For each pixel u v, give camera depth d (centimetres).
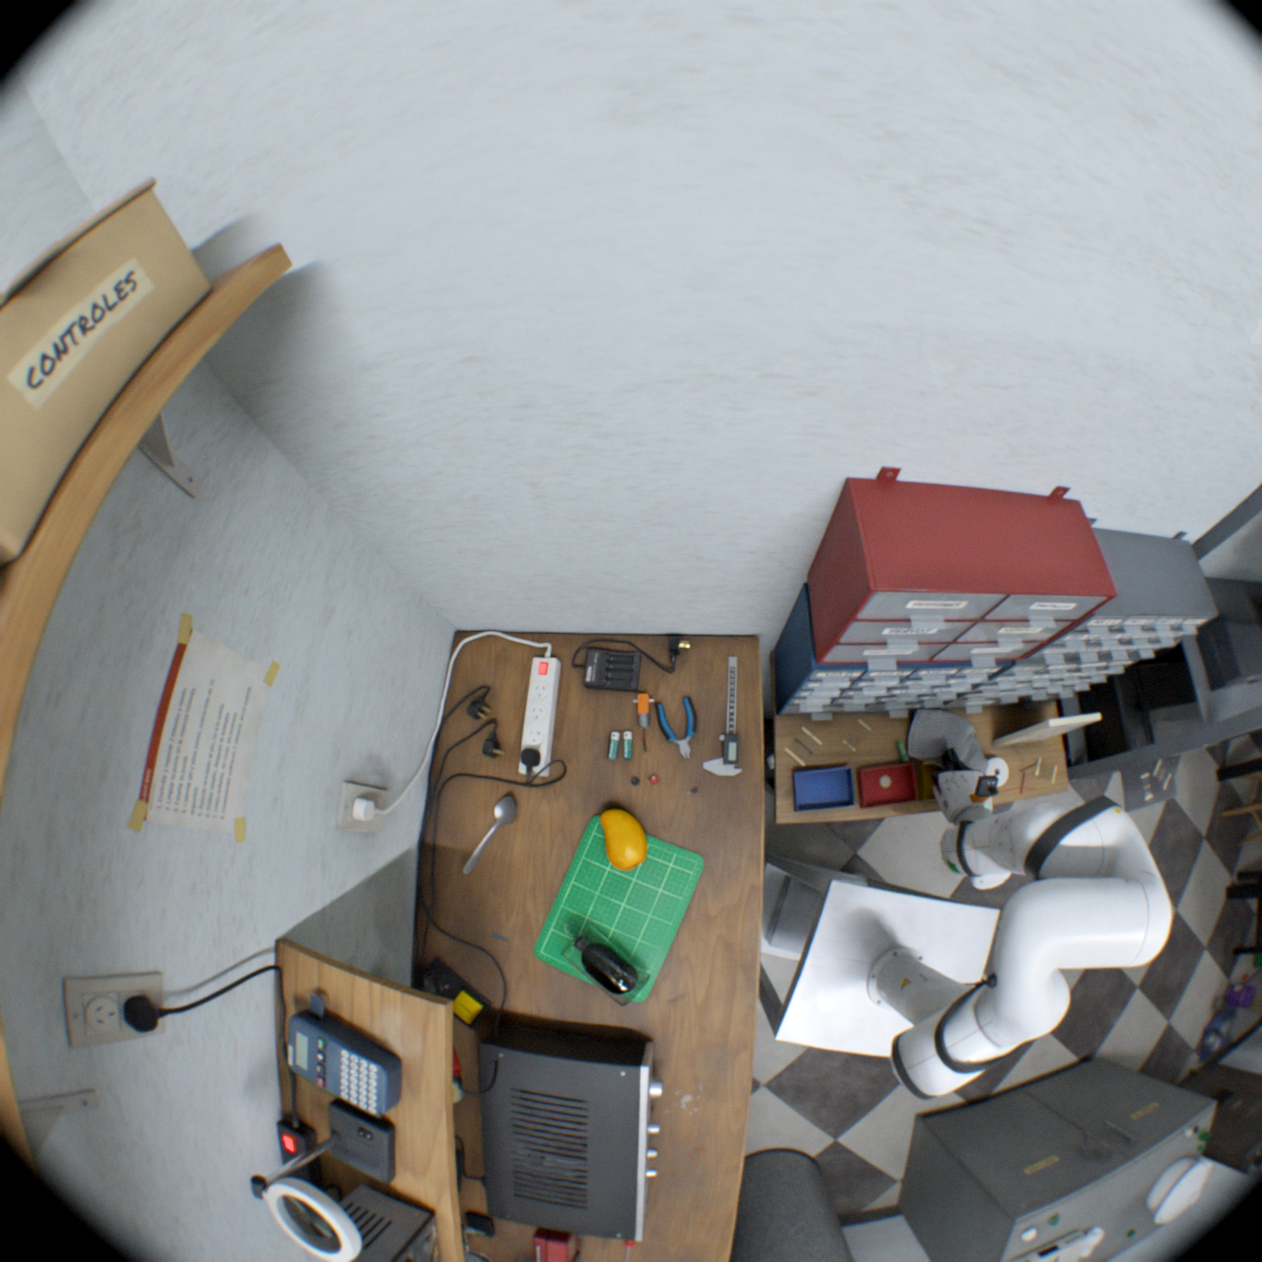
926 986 47.8
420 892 73.2
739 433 45.6
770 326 33.9
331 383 38.4
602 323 34.6
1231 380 22.6
